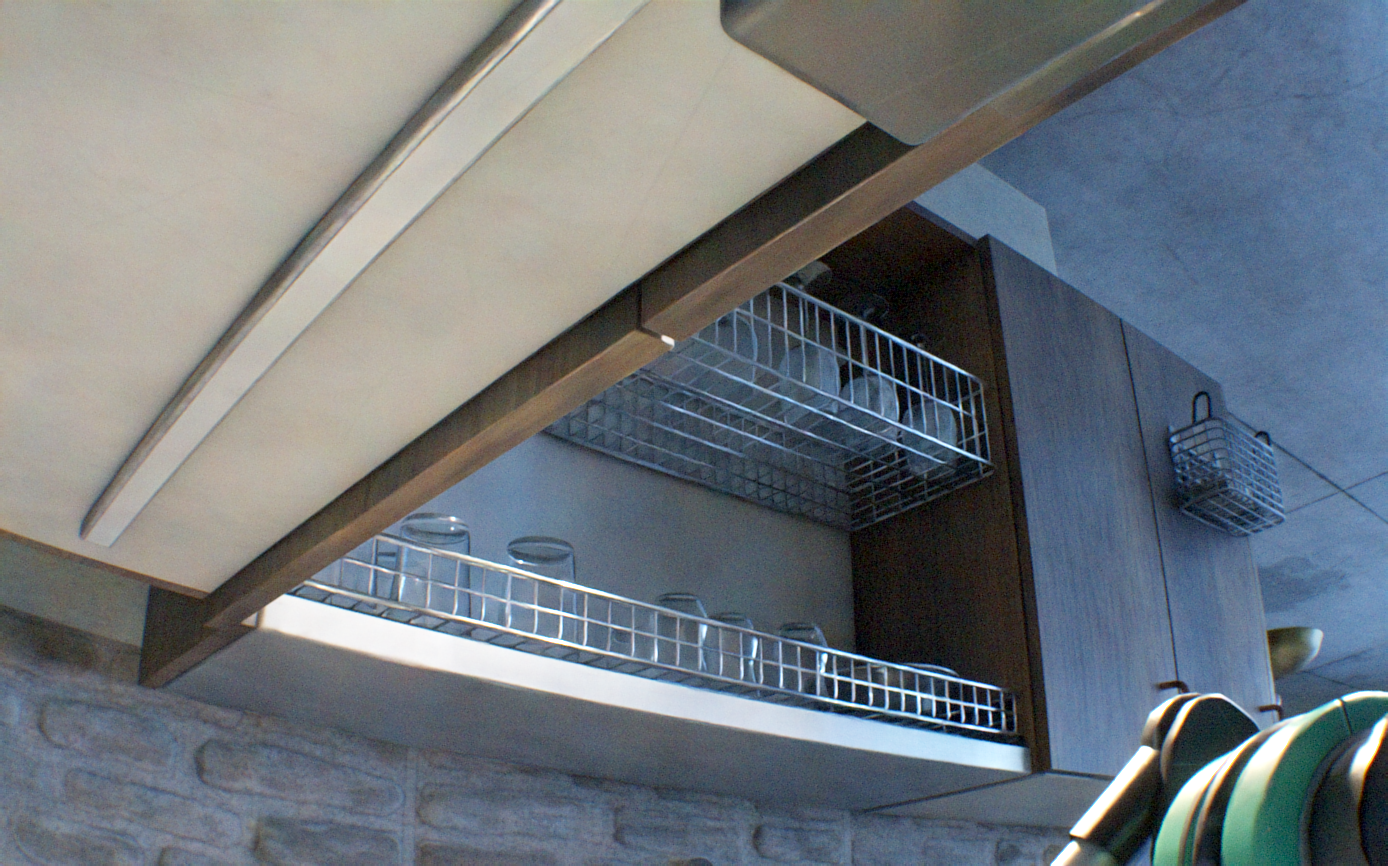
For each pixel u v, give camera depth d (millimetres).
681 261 415
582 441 1402
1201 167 2344
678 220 398
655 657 1027
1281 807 206
